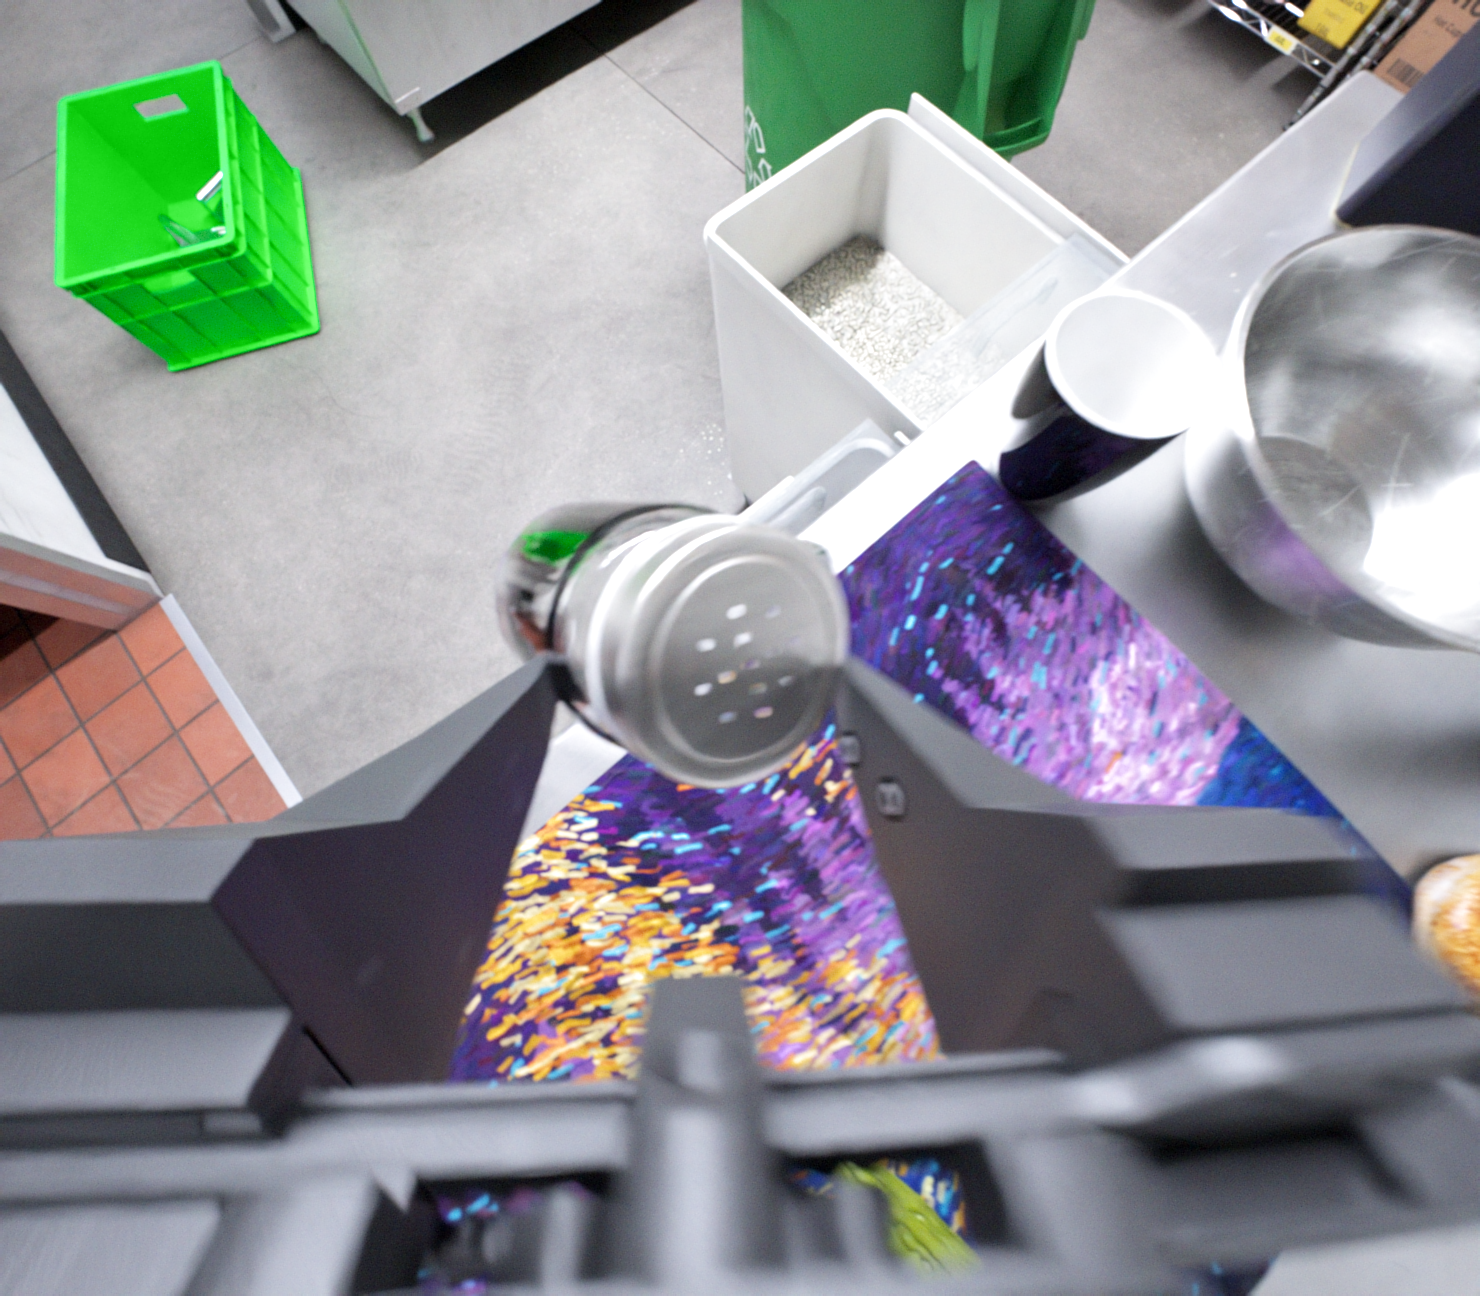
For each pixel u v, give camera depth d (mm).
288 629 1268
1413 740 326
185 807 1177
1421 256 303
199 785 1188
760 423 902
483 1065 286
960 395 865
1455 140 351
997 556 351
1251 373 356
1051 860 61
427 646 1260
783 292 860
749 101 1013
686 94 1652
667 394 1409
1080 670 335
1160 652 337
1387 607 245
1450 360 330
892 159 764
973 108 811
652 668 94
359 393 1411
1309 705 331
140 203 1443
